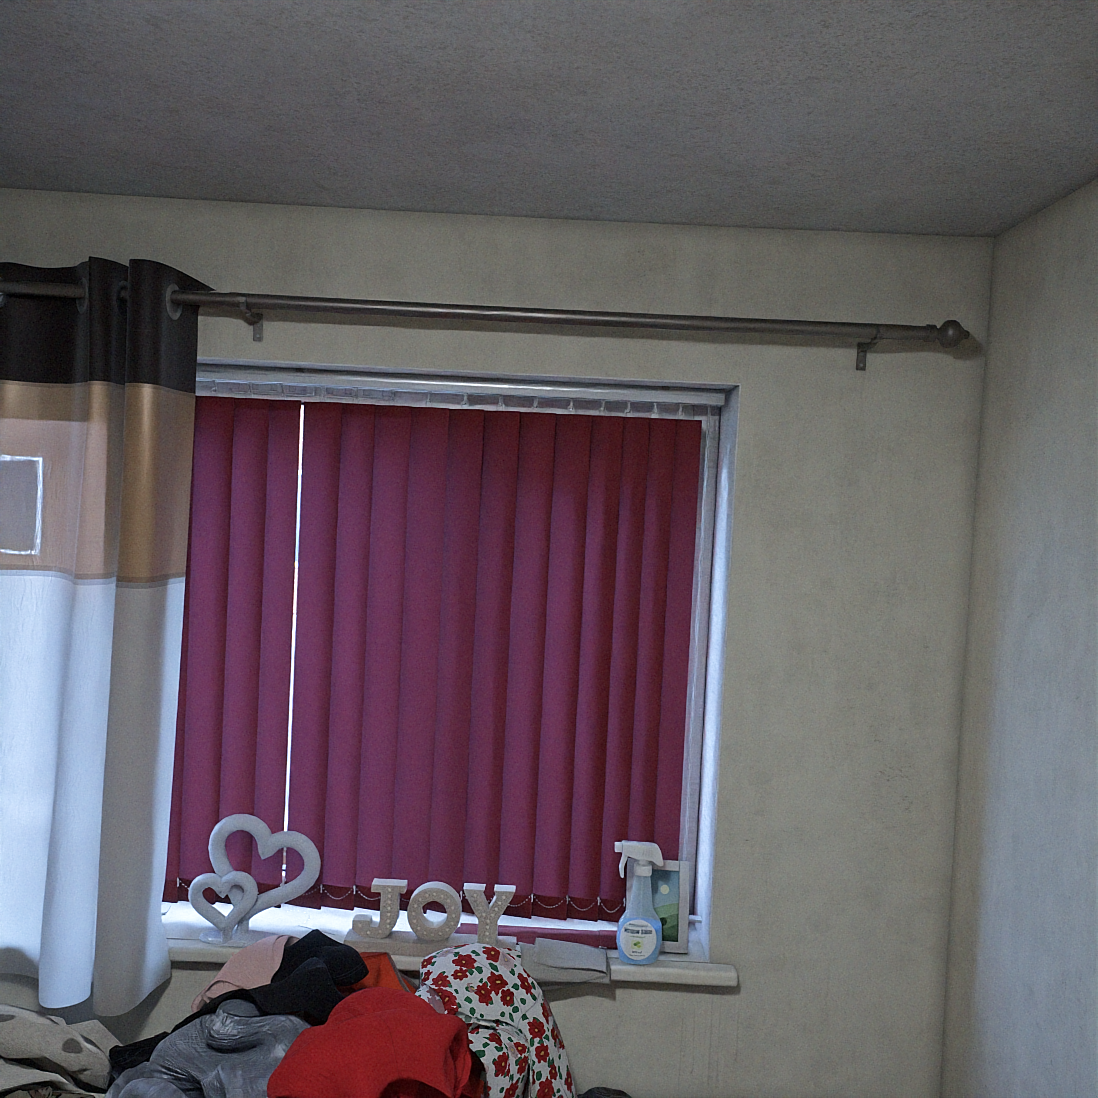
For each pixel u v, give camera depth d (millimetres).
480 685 2274
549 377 2158
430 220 2117
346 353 2129
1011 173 1727
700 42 1290
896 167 1718
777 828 2173
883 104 1460
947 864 2176
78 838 2010
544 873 2290
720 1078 2197
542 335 2127
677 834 2276
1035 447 1894
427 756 2270
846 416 2134
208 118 1645
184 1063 1704
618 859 2281
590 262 2120
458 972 1923
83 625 1985
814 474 2139
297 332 2127
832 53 1306
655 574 2254
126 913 1997
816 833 2173
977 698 2086
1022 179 1755
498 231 2118
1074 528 1744
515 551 2264
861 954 2185
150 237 2119
